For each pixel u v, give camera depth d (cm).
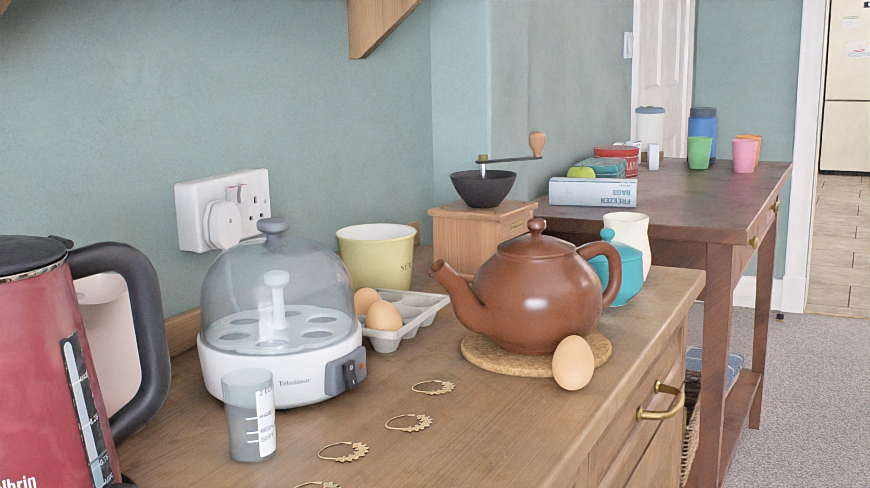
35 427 56.2
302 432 82.0
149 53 99.9
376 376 95.6
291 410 87.0
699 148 255.3
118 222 97.9
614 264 105.9
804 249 398.9
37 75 86.6
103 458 61.3
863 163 790.1
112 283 85.4
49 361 57.0
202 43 107.7
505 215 128.5
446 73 162.5
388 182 152.8
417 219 163.8
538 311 93.5
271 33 119.8
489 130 161.3
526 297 93.6
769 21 386.1
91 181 94.0
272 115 121.6
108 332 78.3
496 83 161.8
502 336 96.1
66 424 58.1
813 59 380.2
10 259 55.6
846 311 405.8
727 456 224.5
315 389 86.1
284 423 84.0
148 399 69.6
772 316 401.0
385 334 100.2
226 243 106.3
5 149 84.1
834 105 790.5
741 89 397.7
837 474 253.7
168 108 103.4
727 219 184.5
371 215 148.4
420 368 97.6
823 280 458.8
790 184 397.1
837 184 759.5
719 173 248.5
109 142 95.8
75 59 90.6
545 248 96.4
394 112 152.6
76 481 58.6
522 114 175.1
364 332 101.3
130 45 97.3
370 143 146.1
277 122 122.8
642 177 244.0
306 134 129.3
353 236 129.5
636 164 245.4
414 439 80.0
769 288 272.8
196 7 106.2
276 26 120.7
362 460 76.1
